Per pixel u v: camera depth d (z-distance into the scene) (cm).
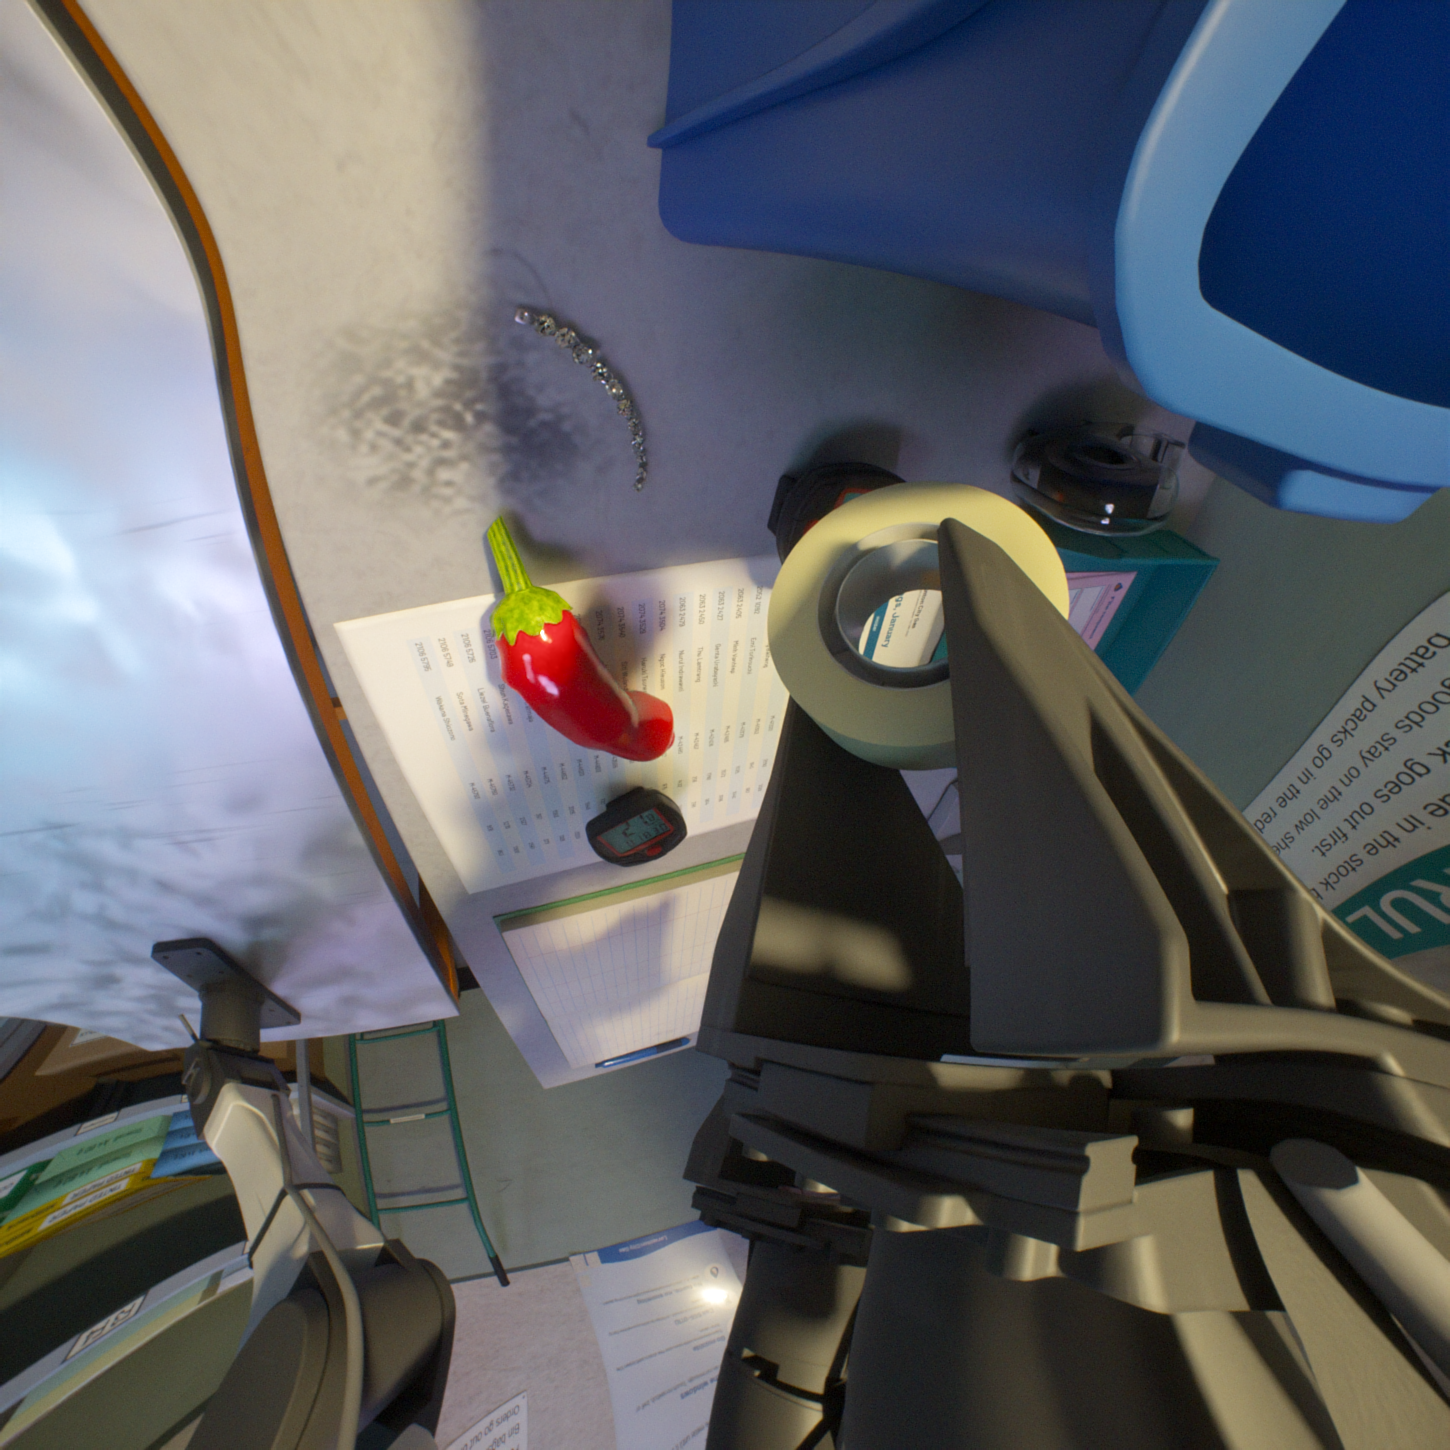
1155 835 5.8
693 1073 193.9
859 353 19.8
